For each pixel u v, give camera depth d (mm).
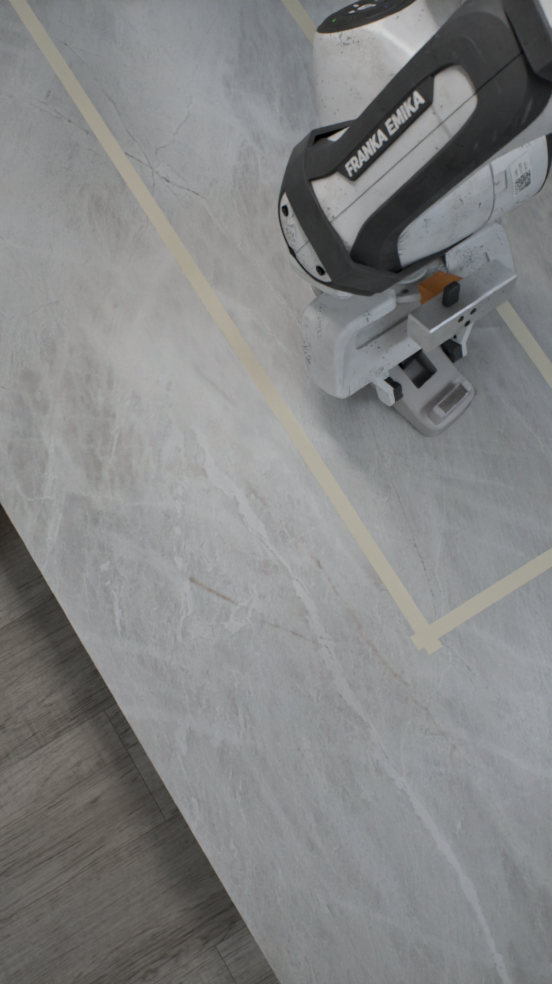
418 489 882
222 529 874
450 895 825
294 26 957
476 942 819
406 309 786
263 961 1519
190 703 848
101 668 852
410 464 886
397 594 866
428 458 887
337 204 561
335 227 571
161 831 1549
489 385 900
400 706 850
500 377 901
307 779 839
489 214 617
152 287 910
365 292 612
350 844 831
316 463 885
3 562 1616
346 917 821
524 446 891
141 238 918
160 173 929
